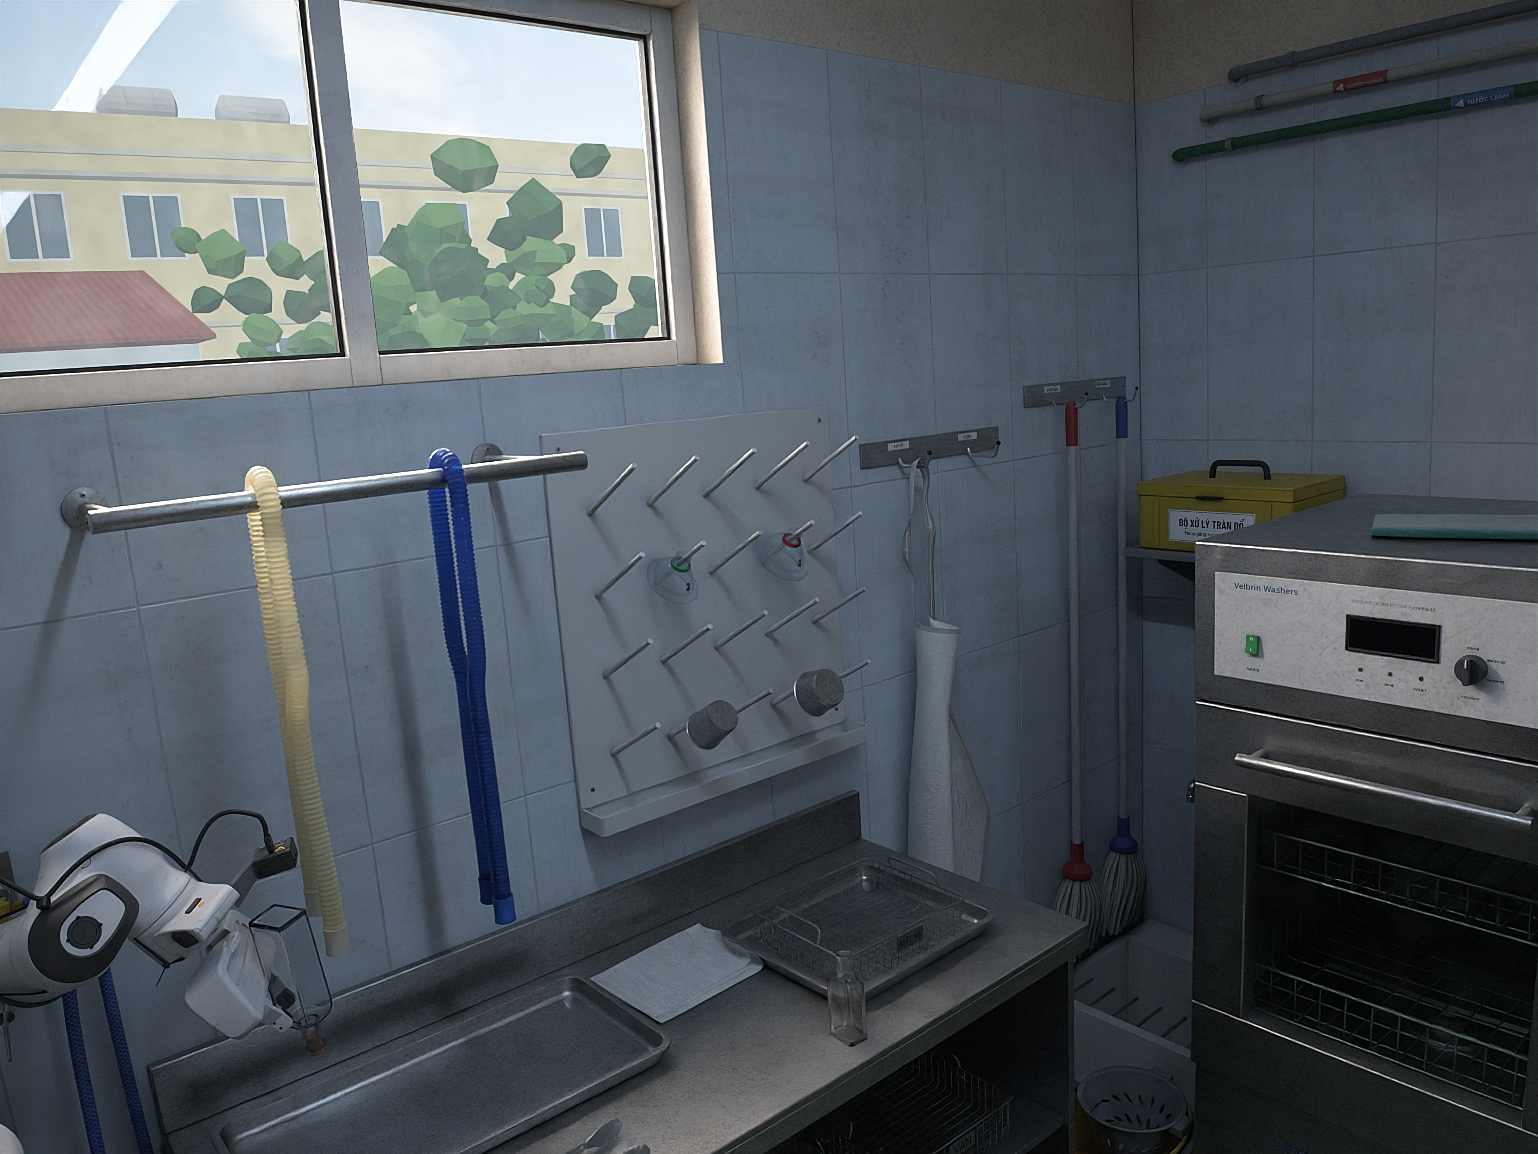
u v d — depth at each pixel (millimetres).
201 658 1450
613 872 1903
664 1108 1458
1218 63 2484
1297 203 2407
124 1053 1391
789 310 2030
